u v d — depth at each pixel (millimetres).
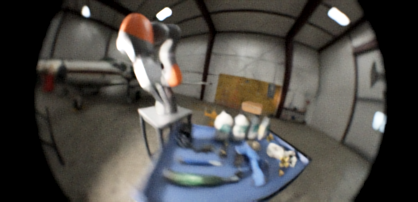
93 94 1511
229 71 5421
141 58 191
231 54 5237
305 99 3307
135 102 2547
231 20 3866
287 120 3884
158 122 478
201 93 5846
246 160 311
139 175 464
